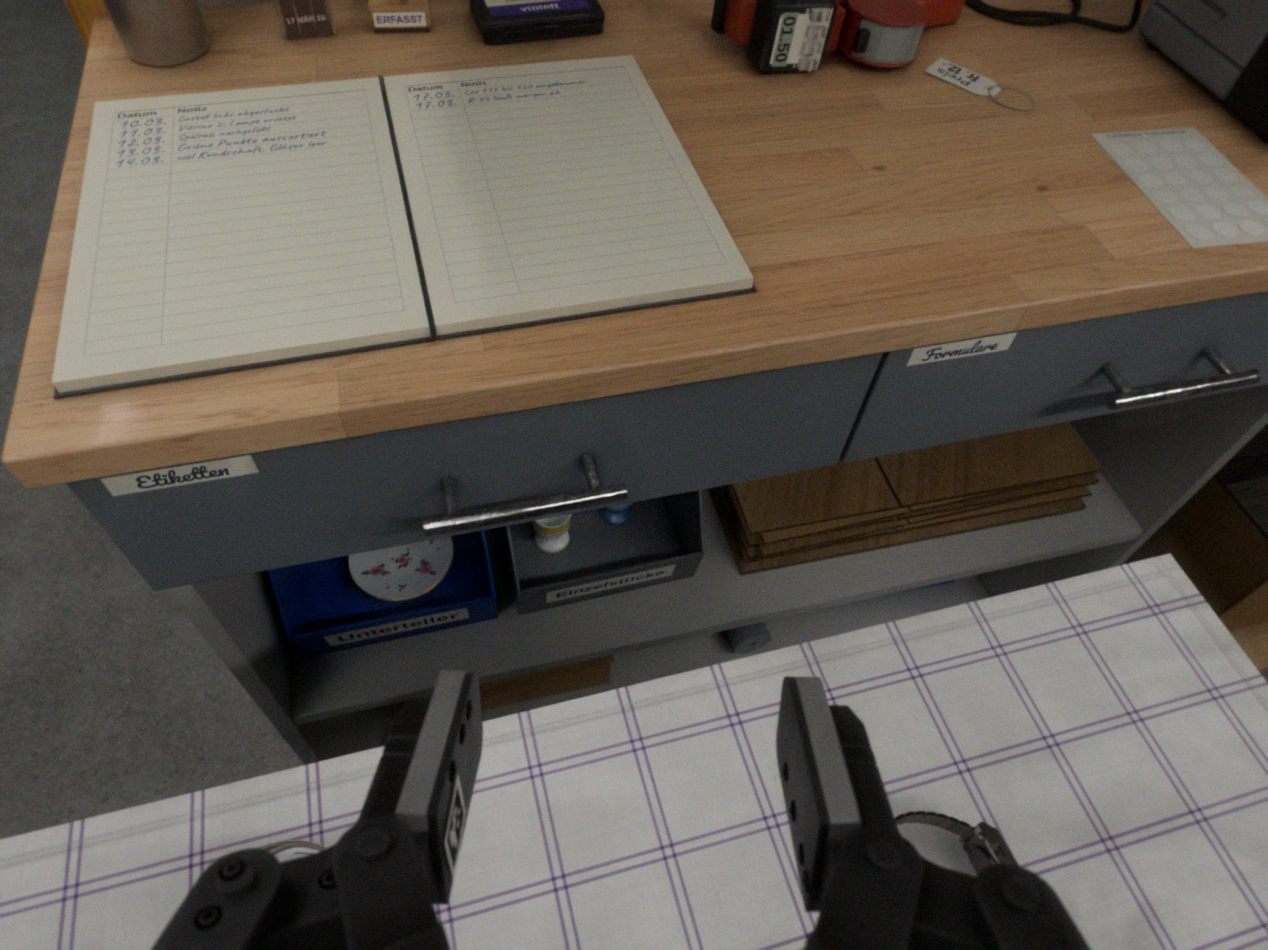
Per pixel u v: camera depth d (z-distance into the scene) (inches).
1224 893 15.60
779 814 16.00
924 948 4.88
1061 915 4.69
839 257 23.58
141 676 53.66
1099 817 16.30
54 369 19.01
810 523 38.90
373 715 49.10
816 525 39.00
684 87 28.49
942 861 15.66
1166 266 24.16
